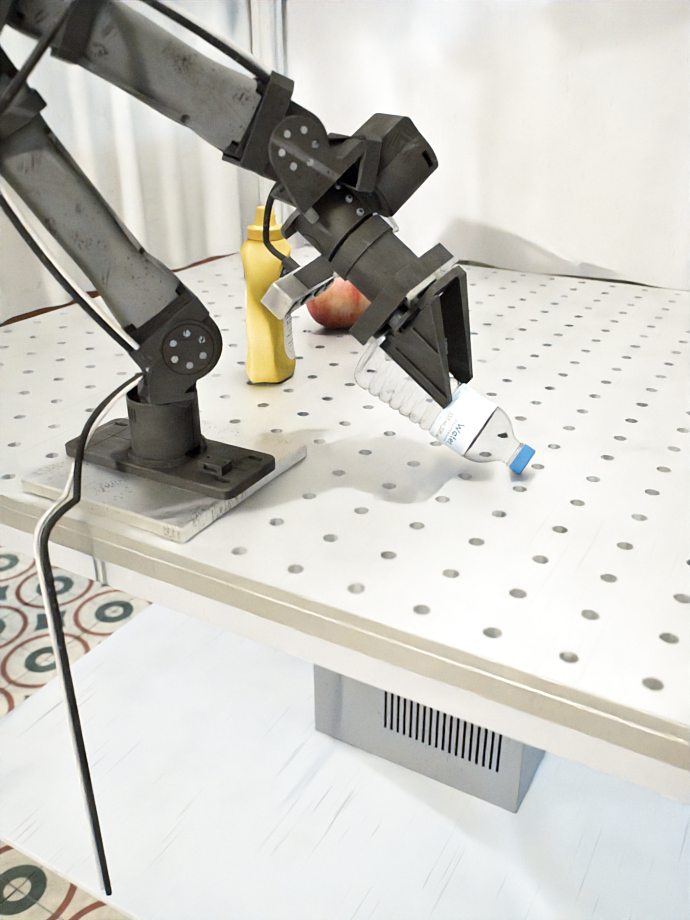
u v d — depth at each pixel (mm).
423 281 683
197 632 1501
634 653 526
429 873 1058
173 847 1093
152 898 1027
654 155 1300
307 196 663
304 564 619
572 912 1010
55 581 2052
